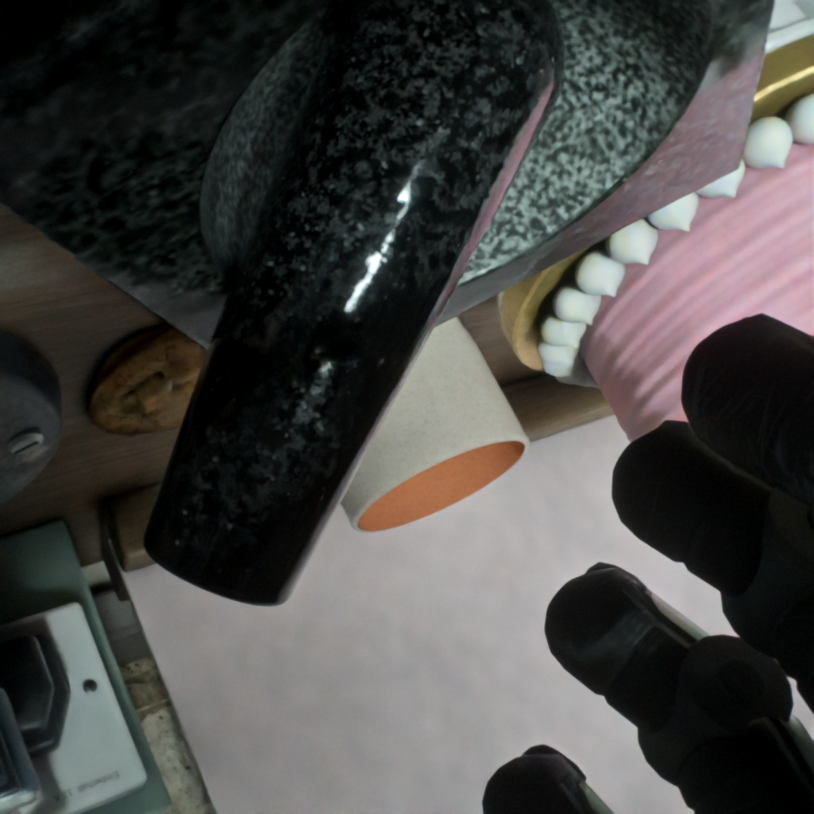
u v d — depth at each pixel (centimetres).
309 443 14.3
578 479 55.9
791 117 23.4
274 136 17.2
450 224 14.4
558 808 9.6
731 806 8.6
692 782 9.0
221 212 15.9
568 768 10.2
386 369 14.7
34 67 9.5
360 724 44.0
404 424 32.3
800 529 8.4
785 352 7.3
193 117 11.4
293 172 14.2
